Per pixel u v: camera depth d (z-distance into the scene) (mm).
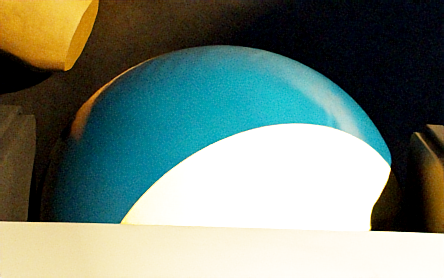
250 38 335
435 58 326
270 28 332
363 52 330
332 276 84
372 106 340
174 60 162
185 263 85
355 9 323
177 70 159
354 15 324
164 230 99
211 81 156
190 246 92
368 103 339
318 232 103
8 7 317
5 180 142
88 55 350
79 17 321
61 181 156
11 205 147
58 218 155
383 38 326
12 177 147
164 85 156
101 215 149
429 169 162
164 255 88
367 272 86
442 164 156
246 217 147
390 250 95
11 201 147
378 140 168
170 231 99
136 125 152
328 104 161
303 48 333
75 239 92
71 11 319
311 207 151
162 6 335
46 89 361
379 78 334
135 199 148
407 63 329
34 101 364
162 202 147
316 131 156
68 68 336
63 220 154
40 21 317
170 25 338
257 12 330
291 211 149
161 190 147
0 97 366
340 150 157
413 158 174
